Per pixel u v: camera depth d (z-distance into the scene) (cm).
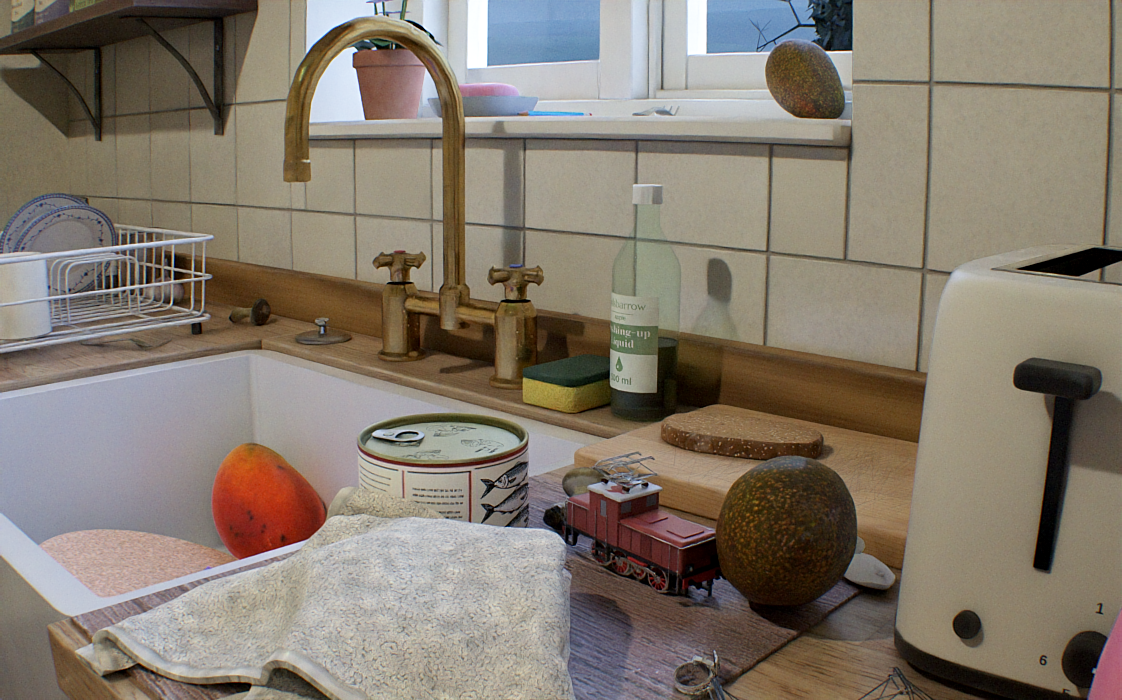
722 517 52.9
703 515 69.1
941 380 45.3
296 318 141.0
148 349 119.1
